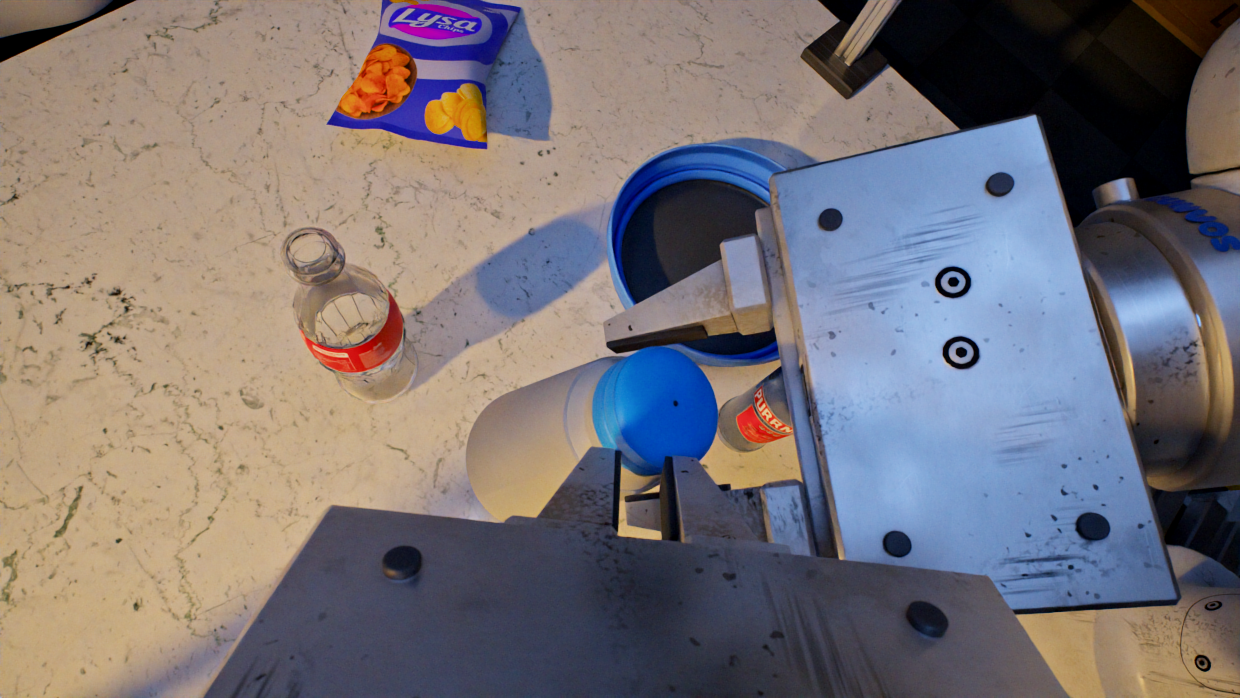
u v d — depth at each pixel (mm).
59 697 342
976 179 162
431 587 97
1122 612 335
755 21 585
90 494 374
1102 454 144
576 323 462
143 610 361
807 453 179
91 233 421
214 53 477
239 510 385
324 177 462
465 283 456
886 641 97
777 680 89
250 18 492
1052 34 1910
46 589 356
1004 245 157
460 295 452
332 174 464
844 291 165
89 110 446
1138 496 141
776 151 543
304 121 473
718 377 468
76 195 426
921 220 164
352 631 88
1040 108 1802
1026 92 1812
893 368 159
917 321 159
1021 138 161
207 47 478
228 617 367
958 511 150
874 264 165
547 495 222
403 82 440
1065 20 1940
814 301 167
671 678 87
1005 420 150
